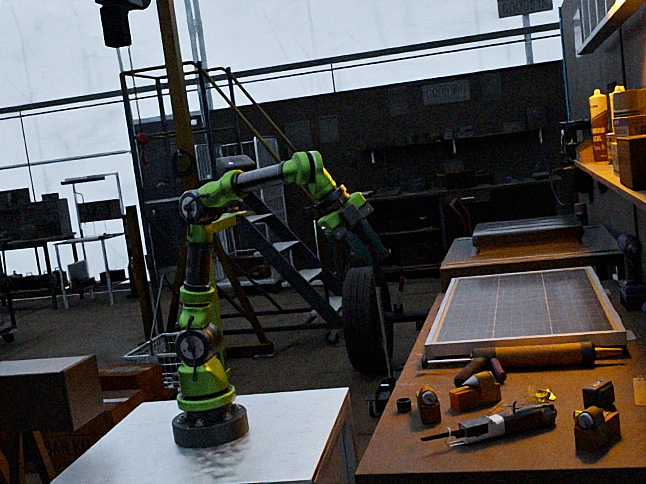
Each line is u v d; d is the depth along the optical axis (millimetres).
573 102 5649
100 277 9766
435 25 9085
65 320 8712
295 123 9197
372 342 4949
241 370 5716
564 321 2223
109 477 1654
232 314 6977
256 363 5858
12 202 10119
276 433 1790
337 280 6721
